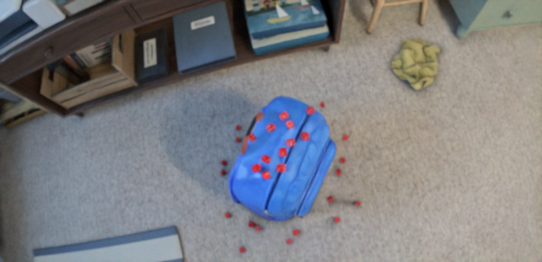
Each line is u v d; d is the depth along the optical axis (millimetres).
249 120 1256
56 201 1243
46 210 1237
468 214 1087
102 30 809
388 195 1139
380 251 1091
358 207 1139
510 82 1200
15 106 1267
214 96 1295
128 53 1154
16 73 830
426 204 1116
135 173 1243
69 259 1163
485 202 1090
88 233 1195
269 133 780
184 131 1269
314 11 1097
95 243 1172
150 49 1188
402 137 1188
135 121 1300
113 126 1305
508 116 1164
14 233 1221
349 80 1263
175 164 1238
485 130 1161
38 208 1243
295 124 782
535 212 1047
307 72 1286
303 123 790
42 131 1342
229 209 1177
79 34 788
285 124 774
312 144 793
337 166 1183
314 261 1104
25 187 1277
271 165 756
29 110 1359
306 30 1135
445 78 1232
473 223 1075
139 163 1252
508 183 1096
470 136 1162
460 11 1147
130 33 1200
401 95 1229
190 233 1166
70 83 1227
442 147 1163
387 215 1121
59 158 1295
